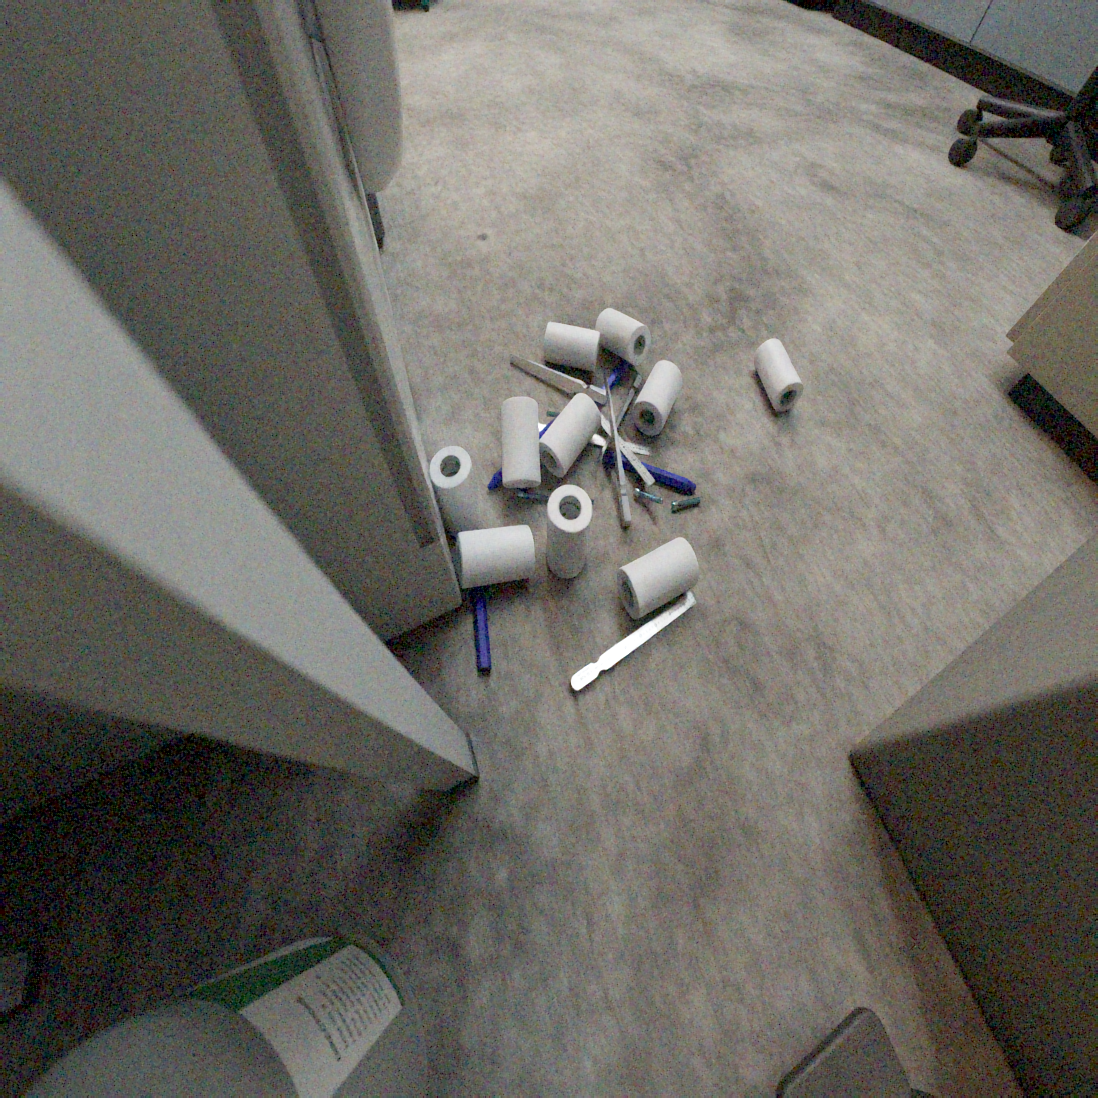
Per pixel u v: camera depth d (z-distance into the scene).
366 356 0.184
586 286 0.646
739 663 0.391
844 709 0.371
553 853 0.324
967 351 0.613
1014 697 0.215
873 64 1.367
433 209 0.759
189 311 0.138
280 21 0.101
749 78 1.186
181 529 0.056
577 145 0.897
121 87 0.095
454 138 0.915
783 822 0.331
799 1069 0.234
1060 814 0.199
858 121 1.065
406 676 0.188
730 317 0.621
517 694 0.378
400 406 0.213
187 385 0.154
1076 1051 0.212
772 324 0.618
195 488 0.062
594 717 0.370
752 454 0.502
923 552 0.446
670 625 0.407
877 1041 0.236
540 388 0.543
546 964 0.291
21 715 0.230
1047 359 0.508
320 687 0.094
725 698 0.377
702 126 0.977
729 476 0.486
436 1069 0.263
